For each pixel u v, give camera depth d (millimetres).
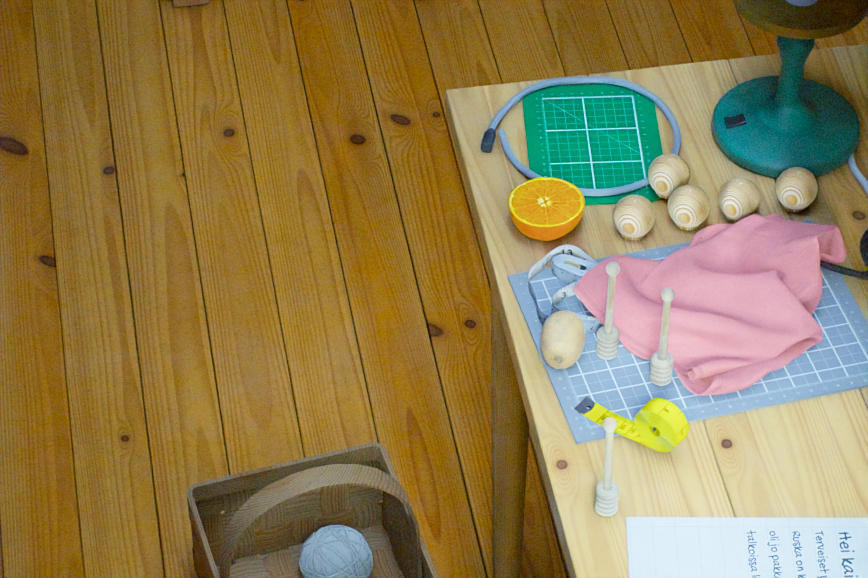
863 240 2393
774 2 2449
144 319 3433
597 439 2271
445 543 3148
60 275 3495
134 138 3702
